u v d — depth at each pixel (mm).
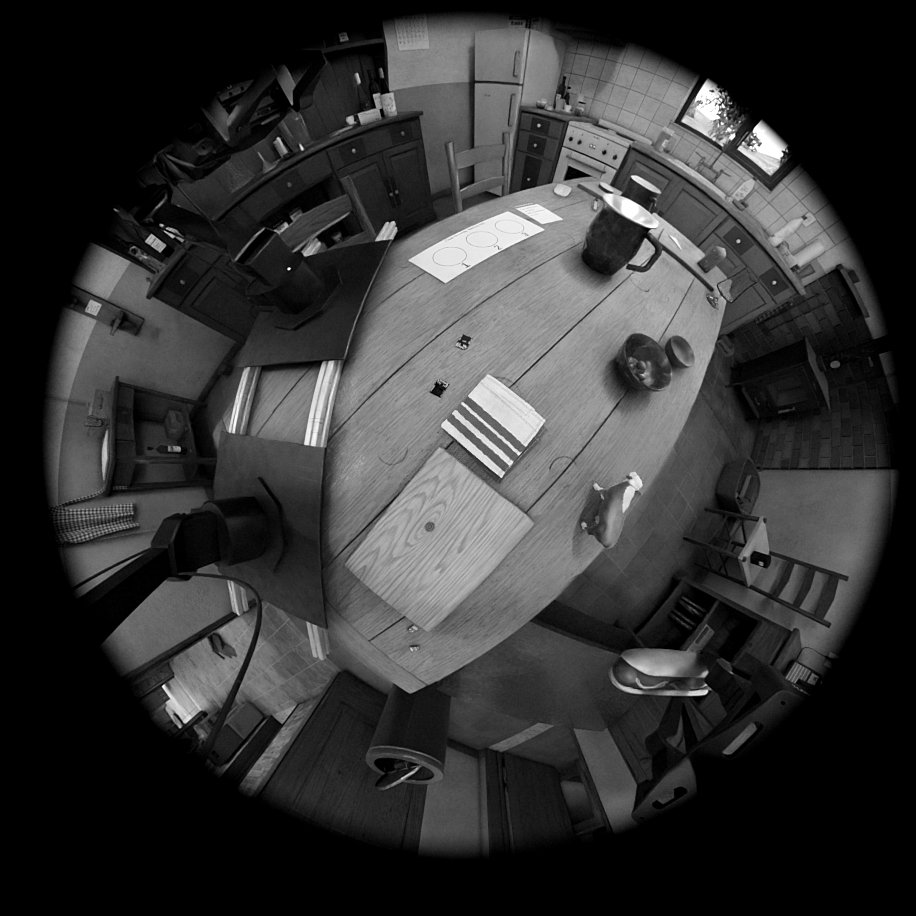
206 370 1023
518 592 276
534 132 671
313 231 333
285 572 243
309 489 264
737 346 1081
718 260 299
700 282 376
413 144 656
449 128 779
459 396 319
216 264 512
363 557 268
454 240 371
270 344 302
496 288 349
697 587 714
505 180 497
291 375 329
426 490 282
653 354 292
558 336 334
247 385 304
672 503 1006
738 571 662
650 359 302
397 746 300
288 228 282
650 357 300
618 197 223
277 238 188
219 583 666
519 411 306
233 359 1186
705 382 1120
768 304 514
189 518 136
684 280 373
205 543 150
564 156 746
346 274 321
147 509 470
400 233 1277
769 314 580
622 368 287
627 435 309
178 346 710
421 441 309
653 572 945
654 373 300
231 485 263
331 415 317
